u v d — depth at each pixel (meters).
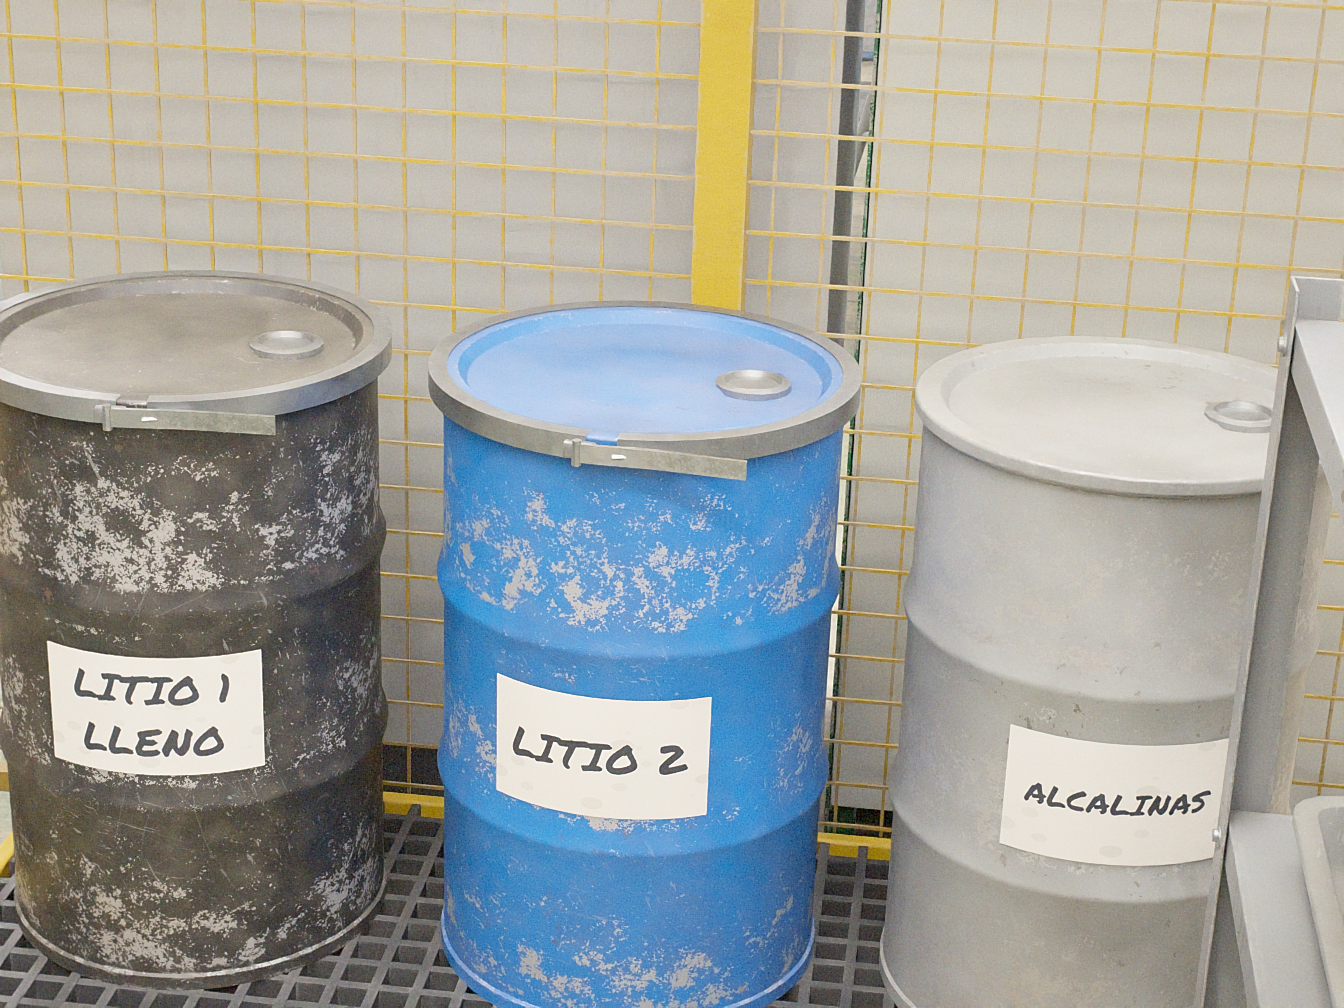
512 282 2.584
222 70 2.540
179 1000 2.273
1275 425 1.757
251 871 2.252
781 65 2.333
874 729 2.724
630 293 2.572
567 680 2.108
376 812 2.381
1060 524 2.004
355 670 2.275
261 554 2.143
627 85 2.490
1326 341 1.699
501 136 2.527
